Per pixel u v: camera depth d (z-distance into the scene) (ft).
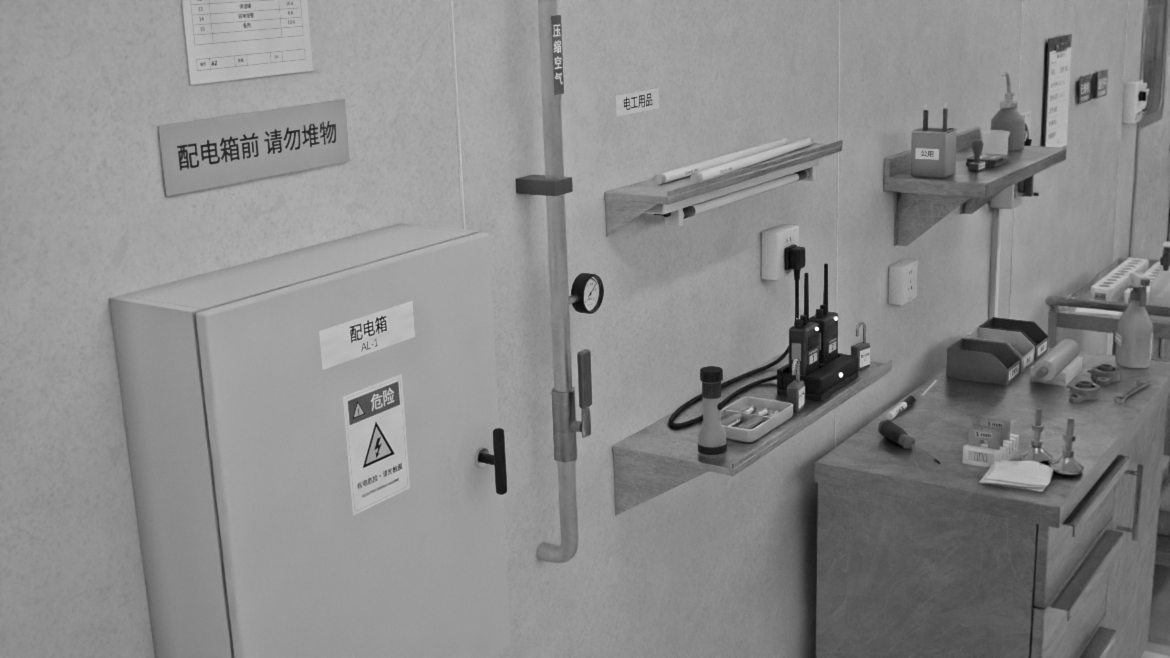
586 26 6.306
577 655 6.863
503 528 5.441
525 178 5.975
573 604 6.777
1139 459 9.897
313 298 4.425
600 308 6.675
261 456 4.314
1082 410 9.476
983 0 10.769
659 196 6.404
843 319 9.167
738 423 7.061
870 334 9.593
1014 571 8.130
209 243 4.616
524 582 6.399
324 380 4.510
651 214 6.971
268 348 4.287
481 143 5.765
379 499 4.803
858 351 7.941
